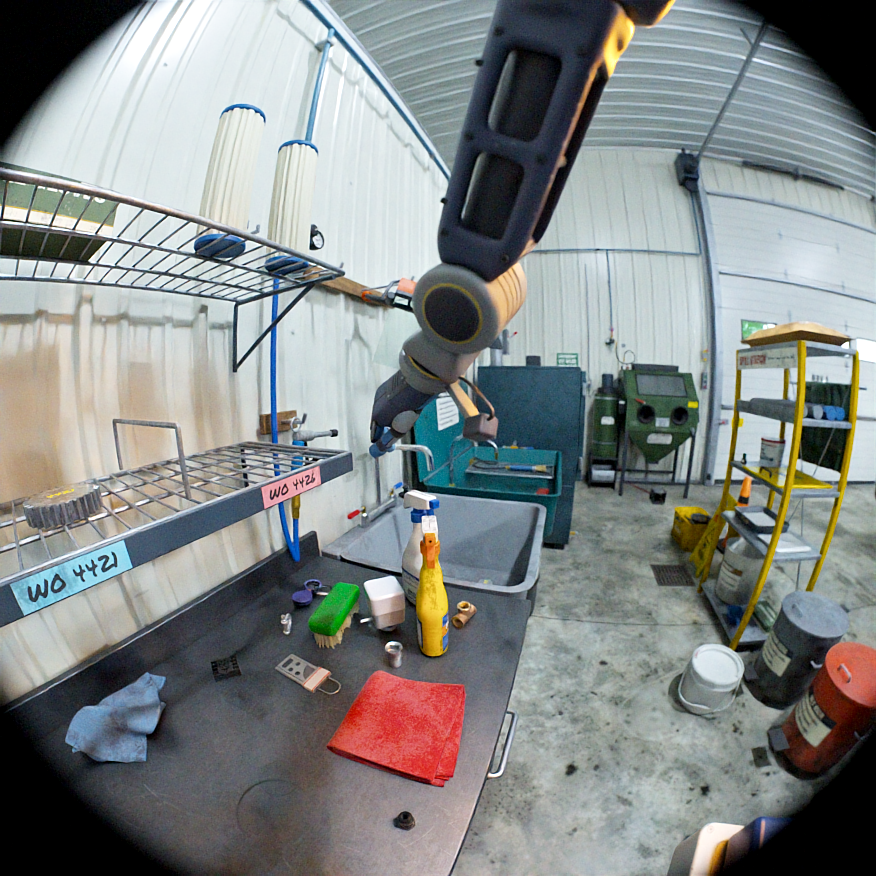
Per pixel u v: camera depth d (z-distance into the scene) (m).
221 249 0.364
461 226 0.184
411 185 1.430
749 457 3.439
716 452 3.619
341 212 0.955
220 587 0.563
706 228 3.127
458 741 0.333
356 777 0.277
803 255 2.626
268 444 0.661
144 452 0.473
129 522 0.435
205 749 0.262
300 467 0.480
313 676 0.447
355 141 0.959
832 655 0.506
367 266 1.154
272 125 0.608
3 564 0.196
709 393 3.600
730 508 1.758
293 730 0.338
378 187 1.152
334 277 0.533
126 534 0.218
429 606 0.510
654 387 3.811
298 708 0.381
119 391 0.418
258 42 0.427
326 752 0.311
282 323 0.788
